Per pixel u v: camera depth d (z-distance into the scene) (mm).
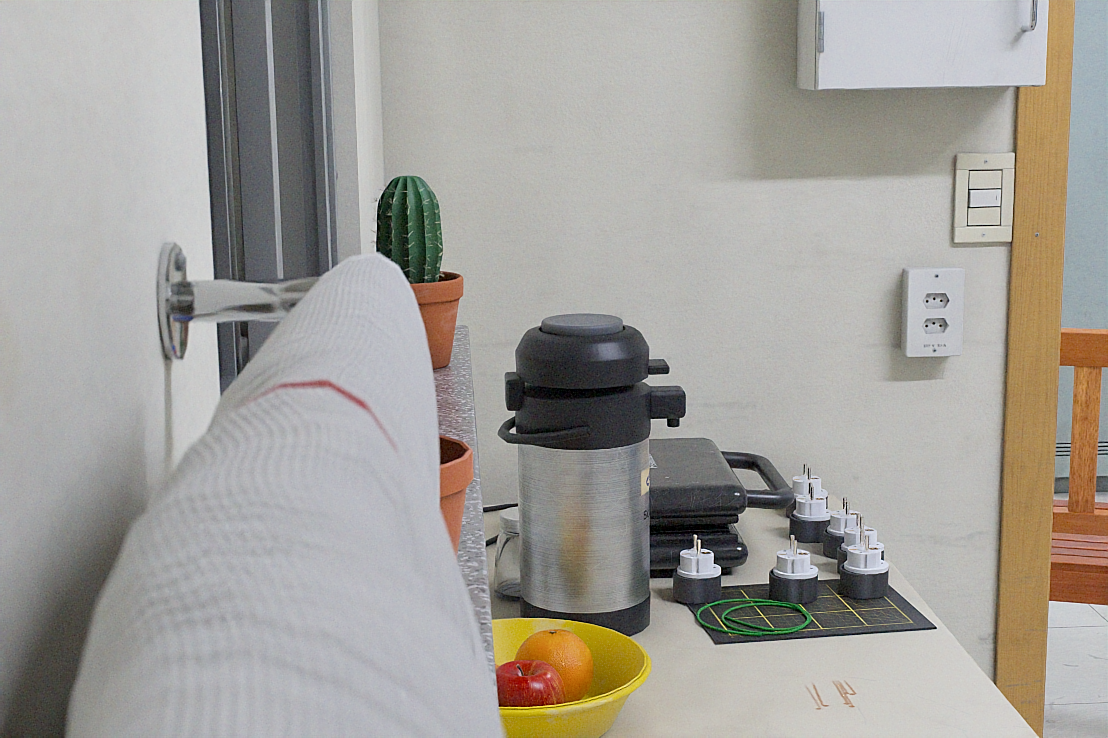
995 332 2333
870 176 2282
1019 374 2334
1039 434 2352
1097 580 3005
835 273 2305
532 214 2267
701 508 1969
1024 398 2341
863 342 2326
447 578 317
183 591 189
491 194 2259
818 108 2260
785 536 2151
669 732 1556
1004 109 2274
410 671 180
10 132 333
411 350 398
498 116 2239
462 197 2257
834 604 1886
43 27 363
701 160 2265
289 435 259
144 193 477
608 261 2285
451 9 2209
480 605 846
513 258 2277
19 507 332
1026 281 2309
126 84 455
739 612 1865
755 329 2314
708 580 1892
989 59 2130
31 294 346
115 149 437
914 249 2304
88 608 391
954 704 1610
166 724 153
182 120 549
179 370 530
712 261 2292
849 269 2305
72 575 376
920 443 2358
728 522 1986
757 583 1970
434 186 2252
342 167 1597
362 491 238
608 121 2248
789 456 2351
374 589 197
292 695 162
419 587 208
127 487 441
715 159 2266
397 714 170
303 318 391
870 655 1739
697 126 2256
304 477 233
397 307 414
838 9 2108
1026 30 2106
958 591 2403
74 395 383
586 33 2225
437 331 1429
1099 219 4911
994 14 2119
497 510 2289
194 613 181
